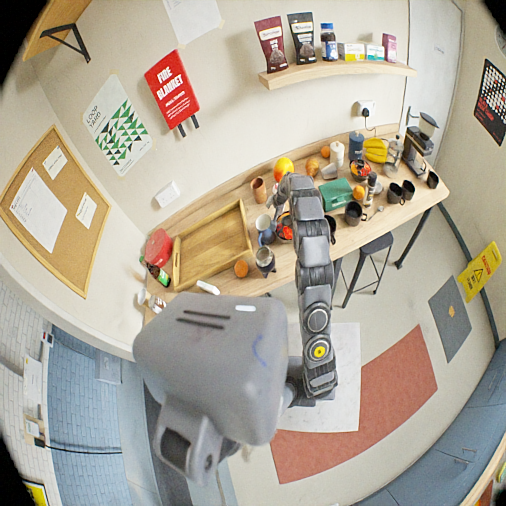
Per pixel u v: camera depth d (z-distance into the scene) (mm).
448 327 1002
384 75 674
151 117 621
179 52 468
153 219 1038
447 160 1120
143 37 340
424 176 749
